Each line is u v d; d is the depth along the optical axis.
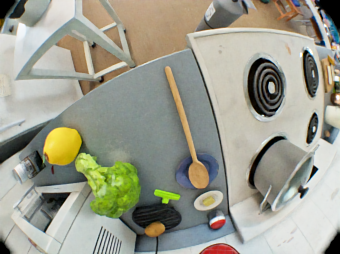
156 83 0.242
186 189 0.332
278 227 0.224
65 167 0.302
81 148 0.282
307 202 0.204
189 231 0.395
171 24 0.903
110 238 0.260
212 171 0.301
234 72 0.240
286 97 0.258
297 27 0.706
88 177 0.230
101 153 0.287
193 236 0.365
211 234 0.345
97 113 0.256
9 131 0.240
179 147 0.288
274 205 0.204
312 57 0.185
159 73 0.236
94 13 0.775
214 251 0.215
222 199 0.360
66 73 0.513
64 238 0.127
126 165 0.256
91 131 0.268
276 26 0.805
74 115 0.253
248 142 0.298
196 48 0.220
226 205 0.376
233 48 0.221
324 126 0.303
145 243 0.384
